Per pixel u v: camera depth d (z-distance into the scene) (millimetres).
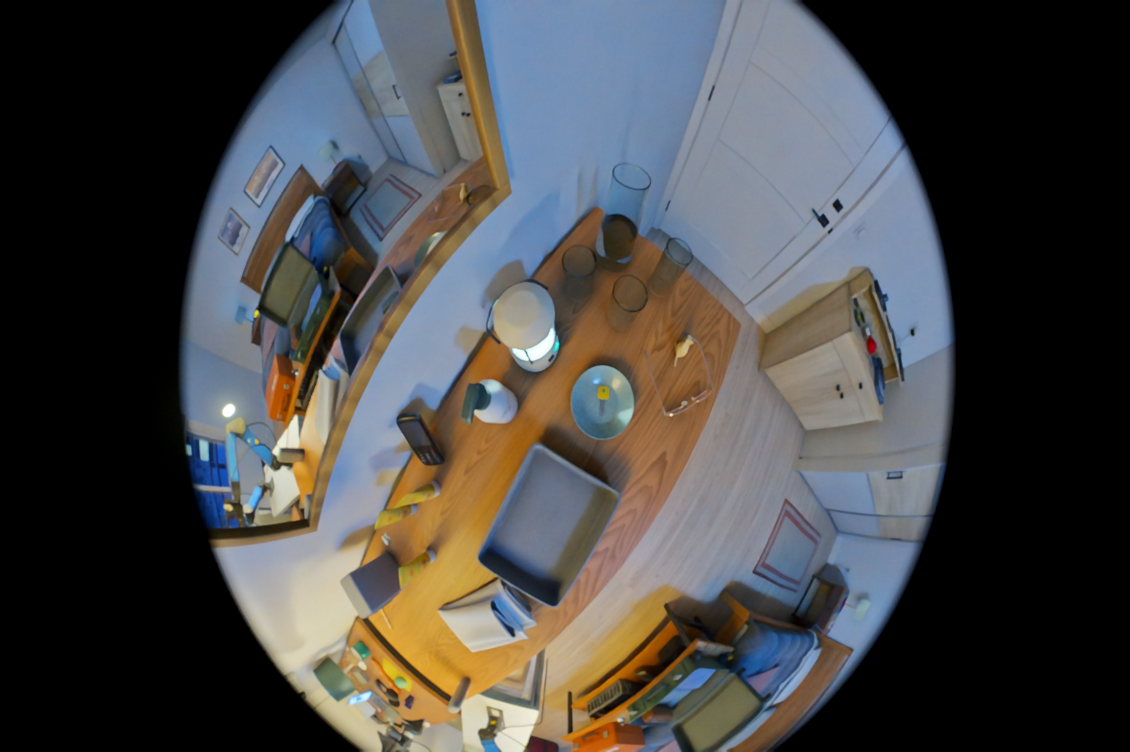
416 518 391
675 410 445
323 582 188
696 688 437
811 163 403
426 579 355
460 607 318
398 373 299
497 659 306
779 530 1068
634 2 106
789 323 1134
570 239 532
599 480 377
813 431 1129
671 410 445
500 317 320
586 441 434
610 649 943
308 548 153
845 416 719
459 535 388
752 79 337
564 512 401
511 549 382
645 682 711
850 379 599
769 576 970
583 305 493
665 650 762
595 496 408
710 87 526
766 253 1024
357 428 250
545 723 656
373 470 323
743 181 829
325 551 204
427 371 369
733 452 1242
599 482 376
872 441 439
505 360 468
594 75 231
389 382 287
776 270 1027
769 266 1057
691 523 1154
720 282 1510
